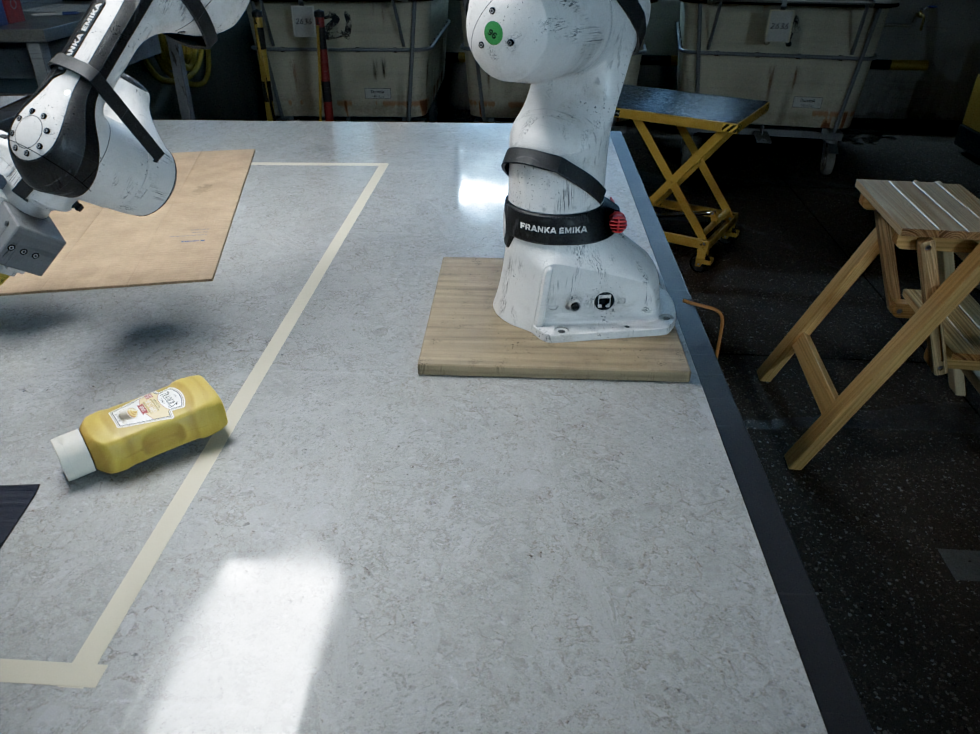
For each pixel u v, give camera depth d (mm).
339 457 713
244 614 554
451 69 5653
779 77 4061
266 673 511
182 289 1028
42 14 2326
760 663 517
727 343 2671
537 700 493
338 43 4159
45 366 855
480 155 1583
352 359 868
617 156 1576
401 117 4566
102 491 671
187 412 703
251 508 652
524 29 680
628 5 766
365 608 559
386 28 4100
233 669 513
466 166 1516
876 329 2759
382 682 505
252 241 1176
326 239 1182
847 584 1716
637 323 891
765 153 4748
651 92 3294
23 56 2303
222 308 979
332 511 649
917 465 2083
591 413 774
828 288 2304
